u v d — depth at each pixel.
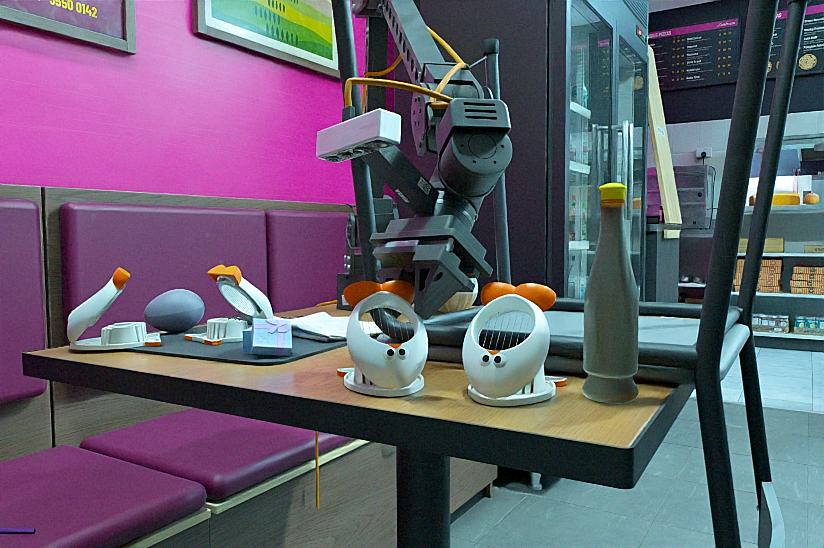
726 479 0.548
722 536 0.551
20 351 1.234
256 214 1.751
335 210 2.116
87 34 1.389
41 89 1.331
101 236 1.368
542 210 2.102
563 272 2.079
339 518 1.411
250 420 1.434
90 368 0.694
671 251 3.512
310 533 1.328
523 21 2.098
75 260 1.324
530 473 2.215
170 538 1.033
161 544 1.019
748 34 0.508
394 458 1.594
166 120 1.591
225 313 1.666
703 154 5.294
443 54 2.258
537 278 2.125
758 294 4.844
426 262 0.566
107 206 1.382
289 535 1.274
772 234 5.112
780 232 5.082
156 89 1.564
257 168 1.857
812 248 4.700
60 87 1.365
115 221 1.395
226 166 1.758
